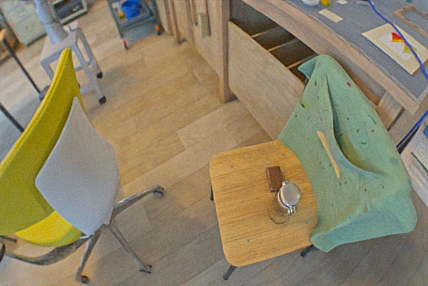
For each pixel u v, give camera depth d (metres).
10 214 0.346
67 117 0.487
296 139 0.800
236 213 0.722
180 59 1.934
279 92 0.996
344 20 0.558
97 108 1.660
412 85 0.403
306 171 0.779
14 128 1.614
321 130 0.647
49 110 0.389
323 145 0.660
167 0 1.831
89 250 0.951
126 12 1.955
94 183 0.606
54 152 0.419
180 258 1.051
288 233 0.672
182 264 1.034
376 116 0.447
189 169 1.330
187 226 1.143
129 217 1.173
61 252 0.658
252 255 0.644
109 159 0.701
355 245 1.018
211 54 1.528
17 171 0.330
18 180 0.339
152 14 2.119
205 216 1.170
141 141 1.458
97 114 1.623
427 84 0.407
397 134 1.397
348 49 0.498
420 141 0.501
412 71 0.424
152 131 1.500
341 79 0.527
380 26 0.544
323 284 0.933
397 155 0.387
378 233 0.465
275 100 1.055
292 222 0.690
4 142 1.528
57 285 0.942
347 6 0.620
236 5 1.150
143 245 1.088
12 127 1.624
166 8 1.883
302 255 1.012
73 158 0.502
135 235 1.117
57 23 1.184
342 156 0.492
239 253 0.651
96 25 2.540
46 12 1.077
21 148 0.326
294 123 0.775
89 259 1.036
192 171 1.322
